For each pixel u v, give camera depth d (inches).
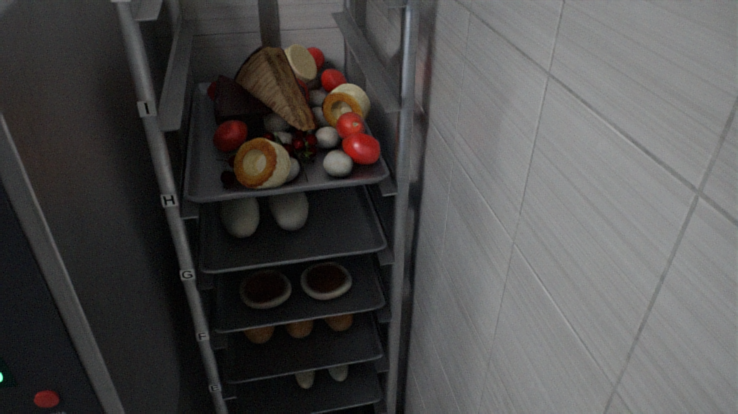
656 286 15.63
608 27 16.34
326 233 41.19
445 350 36.85
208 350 40.10
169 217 33.06
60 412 24.02
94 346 22.52
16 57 18.09
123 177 29.97
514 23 22.06
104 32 29.56
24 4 19.26
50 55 21.18
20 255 19.21
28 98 18.66
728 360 13.35
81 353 22.57
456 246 32.19
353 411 62.11
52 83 21.05
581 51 17.81
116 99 30.44
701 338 14.13
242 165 34.16
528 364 24.44
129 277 28.79
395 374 46.59
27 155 18.05
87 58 25.93
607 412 18.76
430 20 32.08
